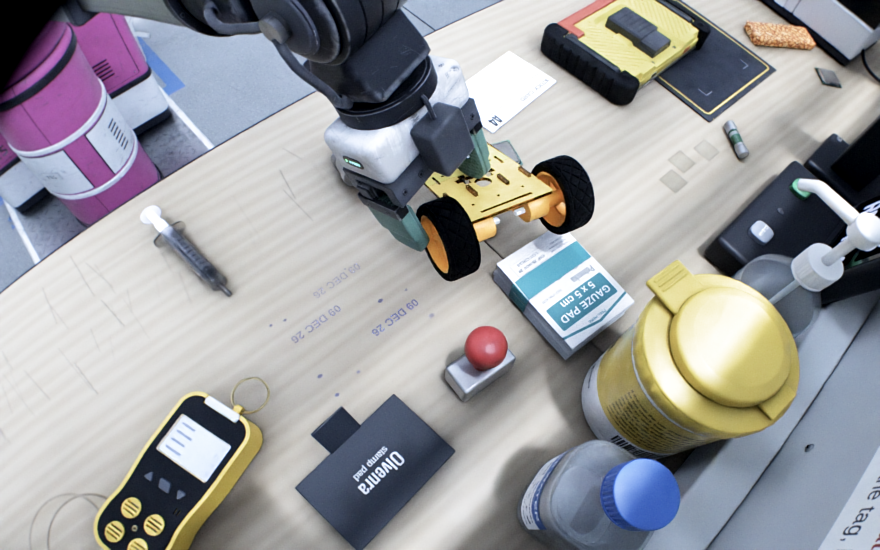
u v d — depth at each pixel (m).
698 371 0.287
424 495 0.396
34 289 0.411
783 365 0.294
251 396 0.406
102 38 0.923
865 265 0.389
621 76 0.559
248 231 0.460
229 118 1.546
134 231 0.445
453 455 0.411
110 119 0.869
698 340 0.291
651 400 0.317
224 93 1.583
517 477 0.411
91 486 0.362
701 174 0.561
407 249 0.475
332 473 0.377
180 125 1.215
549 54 0.593
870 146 0.526
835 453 0.309
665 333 0.306
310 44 0.236
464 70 0.572
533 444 0.423
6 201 1.014
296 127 0.511
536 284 0.445
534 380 0.444
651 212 0.530
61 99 0.734
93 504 0.357
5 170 0.945
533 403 0.436
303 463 0.393
